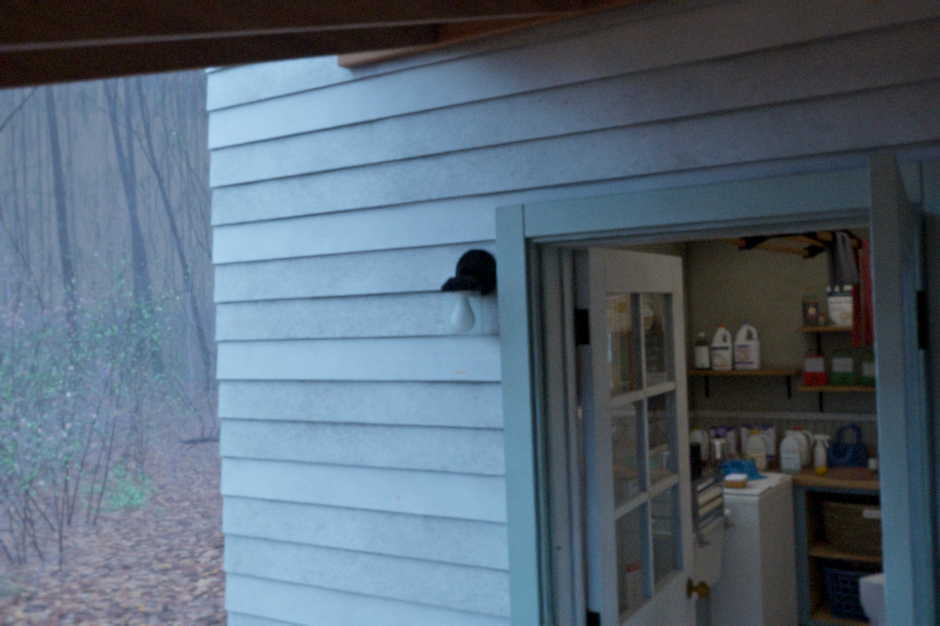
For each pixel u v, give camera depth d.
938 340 1.696
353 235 2.504
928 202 1.702
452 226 2.334
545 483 2.170
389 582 2.457
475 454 2.309
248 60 1.757
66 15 0.976
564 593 2.232
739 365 5.548
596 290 2.355
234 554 2.765
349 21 1.374
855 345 3.984
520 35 2.220
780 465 5.409
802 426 5.516
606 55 2.107
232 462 2.769
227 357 2.769
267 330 2.675
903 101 1.786
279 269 2.655
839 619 5.007
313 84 2.566
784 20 1.898
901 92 1.789
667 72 2.037
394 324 2.434
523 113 2.225
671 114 2.024
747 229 1.924
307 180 2.595
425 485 2.395
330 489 2.561
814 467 5.302
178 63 1.615
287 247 2.629
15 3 0.928
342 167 2.522
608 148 2.110
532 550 2.151
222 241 2.773
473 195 2.309
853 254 3.958
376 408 2.471
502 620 2.282
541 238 2.144
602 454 2.350
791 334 5.547
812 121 1.874
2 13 0.916
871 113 1.815
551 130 2.180
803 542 5.024
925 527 1.683
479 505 2.304
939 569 1.702
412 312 2.406
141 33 1.056
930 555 1.751
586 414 2.326
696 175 2.006
